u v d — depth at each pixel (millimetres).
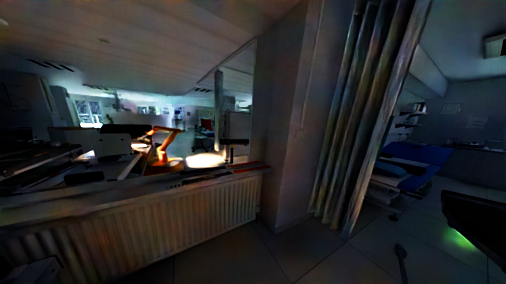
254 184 1039
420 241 1125
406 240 1128
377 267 902
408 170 1320
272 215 1129
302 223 1261
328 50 850
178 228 791
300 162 1031
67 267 570
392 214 1454
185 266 851
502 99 2330
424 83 1985
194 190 779
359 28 758
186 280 779
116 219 613
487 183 2288
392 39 617
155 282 763
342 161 849
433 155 1851
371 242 1093
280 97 931
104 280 655
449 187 2201
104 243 614
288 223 1175
